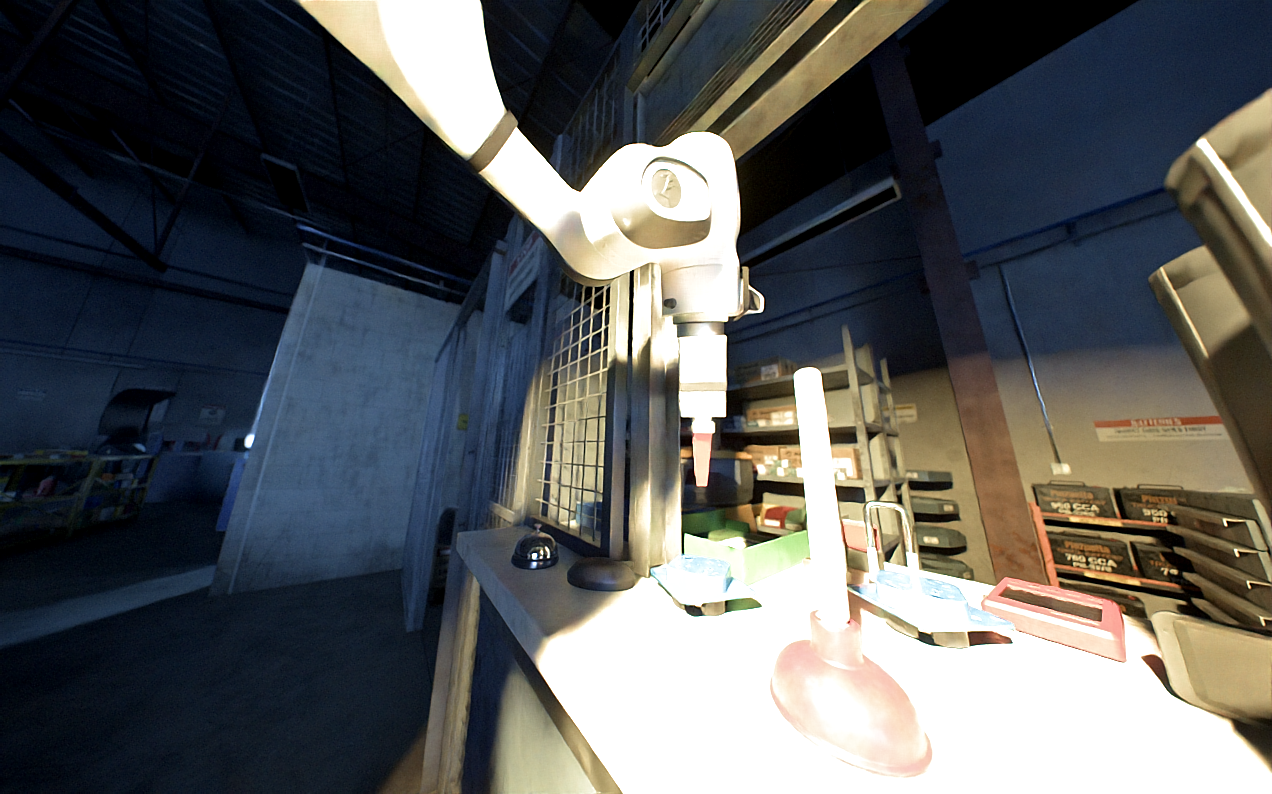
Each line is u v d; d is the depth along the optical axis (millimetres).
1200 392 1934
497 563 511
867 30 476
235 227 9148
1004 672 265
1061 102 2601
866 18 463
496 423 1215
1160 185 2162
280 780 1021
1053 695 237
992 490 2323
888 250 3494
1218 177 116
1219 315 185
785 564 520
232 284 8926
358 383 2990
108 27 4754
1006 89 2892
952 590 326
